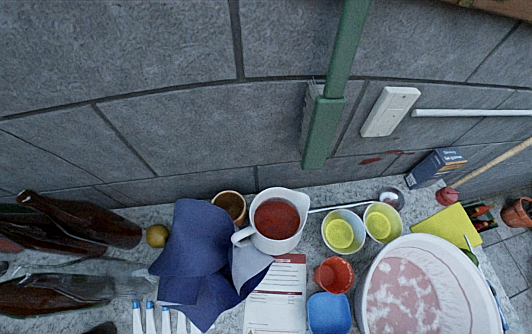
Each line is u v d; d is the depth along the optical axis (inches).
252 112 11.63
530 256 46.84
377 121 13.11
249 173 18.05
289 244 15.45
